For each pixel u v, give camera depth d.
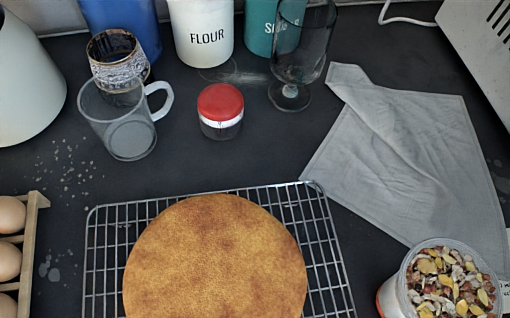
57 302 0.381
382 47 0.595
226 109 0.443
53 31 0.584
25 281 0.355
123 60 0.429
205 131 0.482
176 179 0.461
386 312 0.352
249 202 0.400
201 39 0.502
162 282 0.346
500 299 0.283
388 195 0.456
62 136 0.489
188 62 0.552
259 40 0.544
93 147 0.481
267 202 0.449
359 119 0.516
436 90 0.552
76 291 0.388
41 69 0.443
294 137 0.498
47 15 0.553
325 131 0.505
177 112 0.514
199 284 0.347
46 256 0.405
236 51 0.578
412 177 0.471
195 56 0.534
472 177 0.472
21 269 0.361
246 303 0.339
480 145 0.502
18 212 0.376
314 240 0.426
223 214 0.387
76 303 0.381
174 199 0.447
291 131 0.503
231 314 0.333
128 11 0.450
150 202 0.444
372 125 0.502
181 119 0.508
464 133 0.509
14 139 0.458
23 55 0.410
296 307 0.342
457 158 0.487
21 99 0.425
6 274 0.346
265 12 0.494
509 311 0.387
